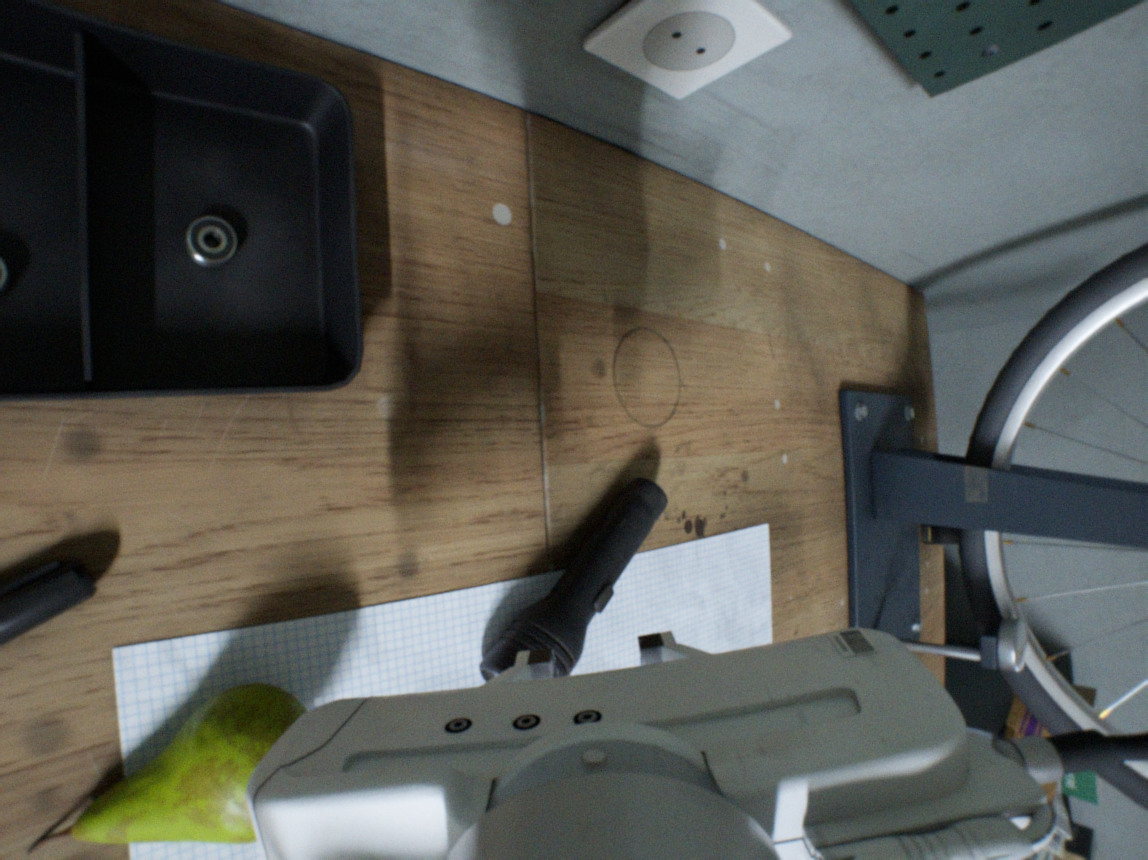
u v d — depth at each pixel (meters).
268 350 0.265
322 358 0.281
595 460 0.396
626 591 0.406
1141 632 0.975
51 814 0.198
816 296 0.626
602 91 0.365
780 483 0.547
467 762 0.153
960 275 0.802
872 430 0.672
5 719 0.193
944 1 0.252
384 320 0.307
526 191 0.374
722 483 0.487
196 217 0.246
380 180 0.309
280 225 0.271
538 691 0.184
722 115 0.397
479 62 0.328
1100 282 0.511
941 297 0.932
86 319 0.195
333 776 0.133
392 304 0.310
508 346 0.357
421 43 0.307
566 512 0.377
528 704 0.177
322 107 0.268
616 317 0.419
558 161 0.394
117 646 0.217
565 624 0.319
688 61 0.316
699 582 0.458
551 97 0.370
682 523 0.450
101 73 0.219
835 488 0.623
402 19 0.286
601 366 0.406
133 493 0.227
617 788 0.102
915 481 0.623
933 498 0.608
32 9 0.189
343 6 0.272
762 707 0.156
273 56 0.273
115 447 0.223
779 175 0.492
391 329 0.309
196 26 0.250
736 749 0.136
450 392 0.330
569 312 0.391
